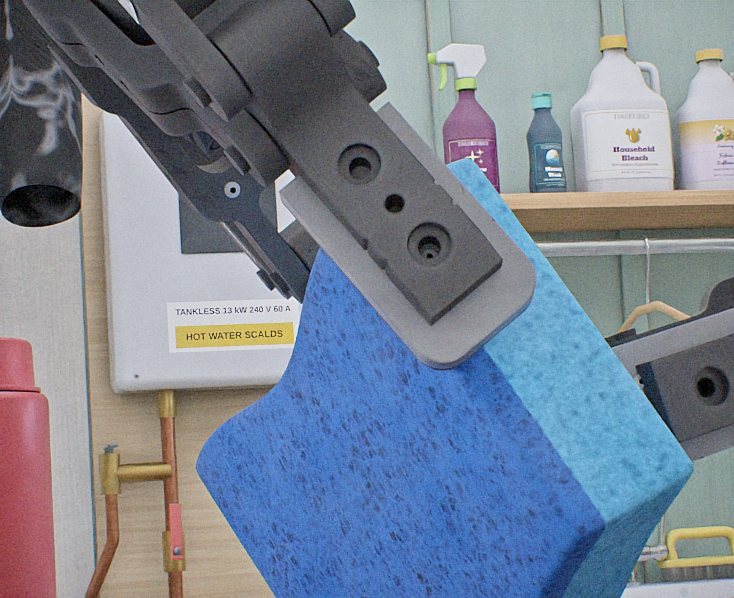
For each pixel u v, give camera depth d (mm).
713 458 3195
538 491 289
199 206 362
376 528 332
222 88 273
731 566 3088
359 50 292
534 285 290
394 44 3153
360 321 311
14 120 2004
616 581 318
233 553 2969
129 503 2940
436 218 286
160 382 2876
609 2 3243
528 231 3150
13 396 528
